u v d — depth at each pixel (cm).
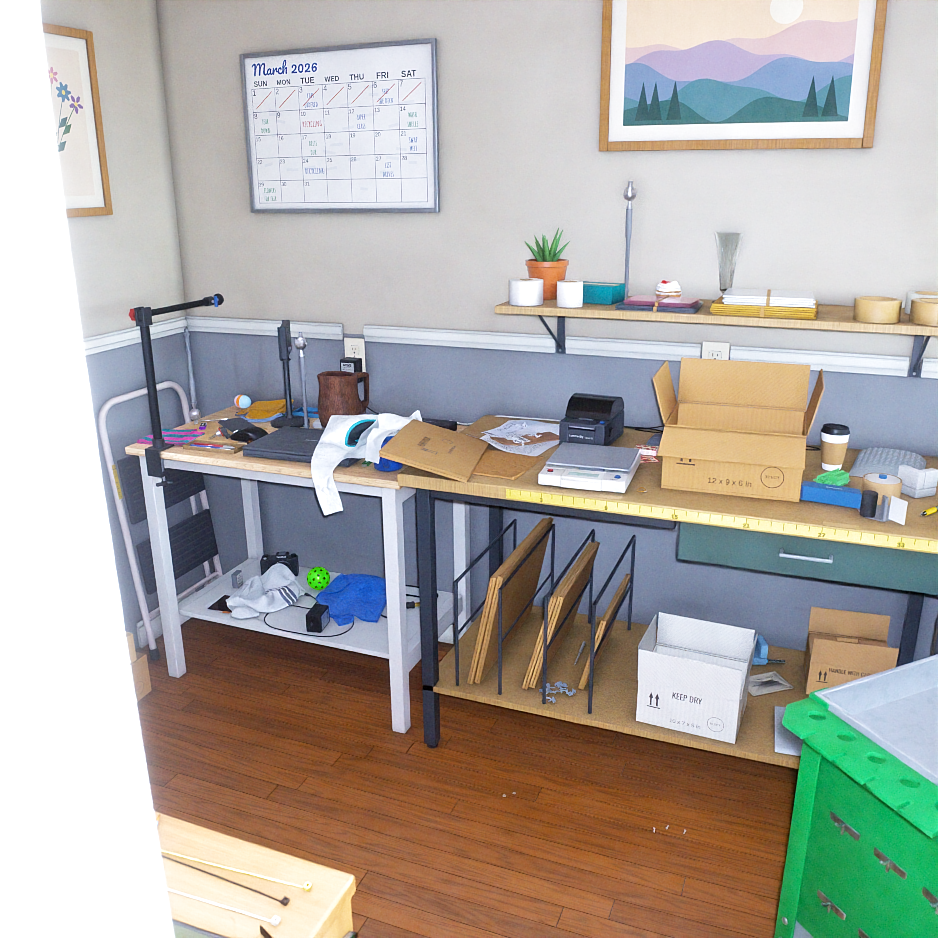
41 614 37.4
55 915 39.8
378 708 257.2
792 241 219.0
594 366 248.0
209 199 279.9
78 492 40.1
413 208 253.0
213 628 304.5
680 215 227.4
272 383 291.3
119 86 257.2
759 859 197.0
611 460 206.9
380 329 268.8
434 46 237.0
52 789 38.9
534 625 263.1
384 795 220.2
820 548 183.5
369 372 276.1
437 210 250.4
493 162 241.9
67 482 39.4
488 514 274.8
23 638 36.6
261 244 277.5
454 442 224.8
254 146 267.4
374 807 215.9
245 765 232.0
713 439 189.3
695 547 193.9
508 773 228.1
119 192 262.3
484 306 255.3
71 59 238.7
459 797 219.3
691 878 192.0
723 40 210.7
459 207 249.3
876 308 190.3
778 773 226.0
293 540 307.3
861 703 127.3
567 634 257.6
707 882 191.0
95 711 42.5
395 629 235.4
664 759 232.6
